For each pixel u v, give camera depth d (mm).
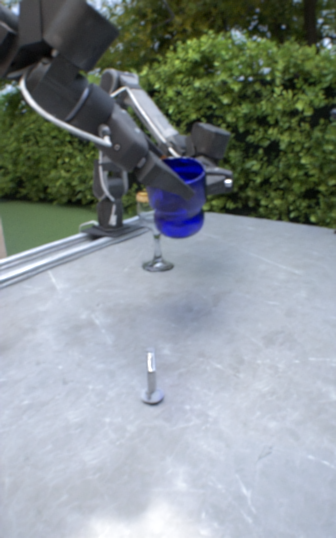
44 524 202
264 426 294
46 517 207
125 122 316
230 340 437
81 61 269
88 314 507
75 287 605
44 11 248
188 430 293
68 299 557
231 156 4001
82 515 211
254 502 221
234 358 399
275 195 4175
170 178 348
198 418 307
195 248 832
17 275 625
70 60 264
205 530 202
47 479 238
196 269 691
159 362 393
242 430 291
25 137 6187
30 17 250
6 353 403
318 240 915
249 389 345
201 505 220
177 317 499
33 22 251
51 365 383
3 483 230
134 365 387
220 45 3871
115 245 862
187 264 720
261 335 447
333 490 224
